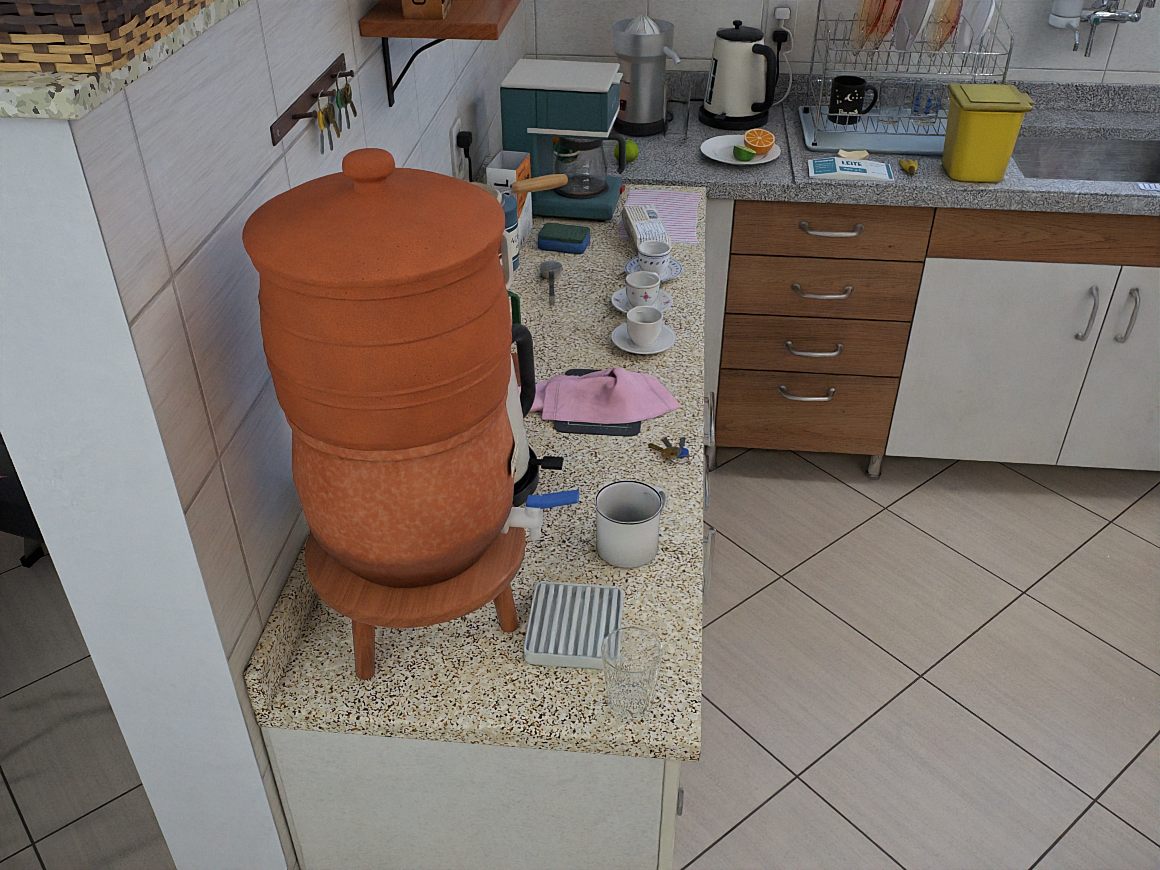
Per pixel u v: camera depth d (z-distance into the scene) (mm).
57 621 2505
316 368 931
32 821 2067
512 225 1968
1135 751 2203
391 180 972
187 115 935
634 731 1141
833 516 2820
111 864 1992
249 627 1144
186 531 987
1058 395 2662
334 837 1300
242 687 1134
